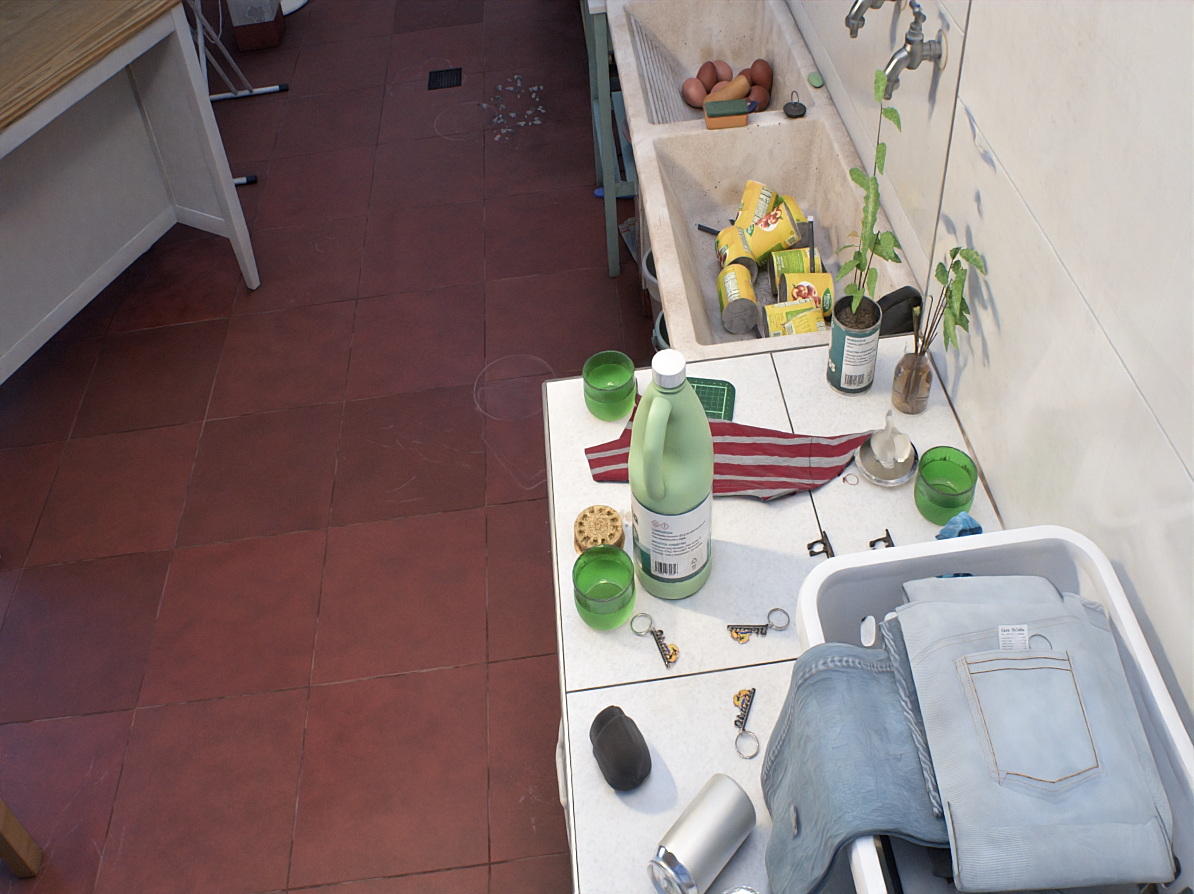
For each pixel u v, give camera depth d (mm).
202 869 2159
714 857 1060
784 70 2513
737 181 2292
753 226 2145
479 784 2252
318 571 2673
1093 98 1040
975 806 859
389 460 2919
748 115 2250
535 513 2754
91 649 2554
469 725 2350
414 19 4806
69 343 3380
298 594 2628
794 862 991
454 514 2770
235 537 2769
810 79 2317
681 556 1288
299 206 3817
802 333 1766
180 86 3063
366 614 2573
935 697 934
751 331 2073
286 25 4876
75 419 3130
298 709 2405
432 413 3033
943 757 901
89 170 3094
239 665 2496
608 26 2898
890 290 1861
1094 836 846
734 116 2205
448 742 2325
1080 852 841
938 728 918
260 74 4556
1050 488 1230
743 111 2199
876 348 1531
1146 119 946
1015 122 1230
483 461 2892
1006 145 1262
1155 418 984
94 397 3189
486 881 2108
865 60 2011
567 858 2129
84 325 3438
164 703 2438
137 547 2768
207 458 2975
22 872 2149
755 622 1311
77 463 3000
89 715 2427
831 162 2175
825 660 994
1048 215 1169
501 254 3526
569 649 1304
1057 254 1161
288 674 2471
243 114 4323
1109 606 1032
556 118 4103
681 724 1224
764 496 1424
